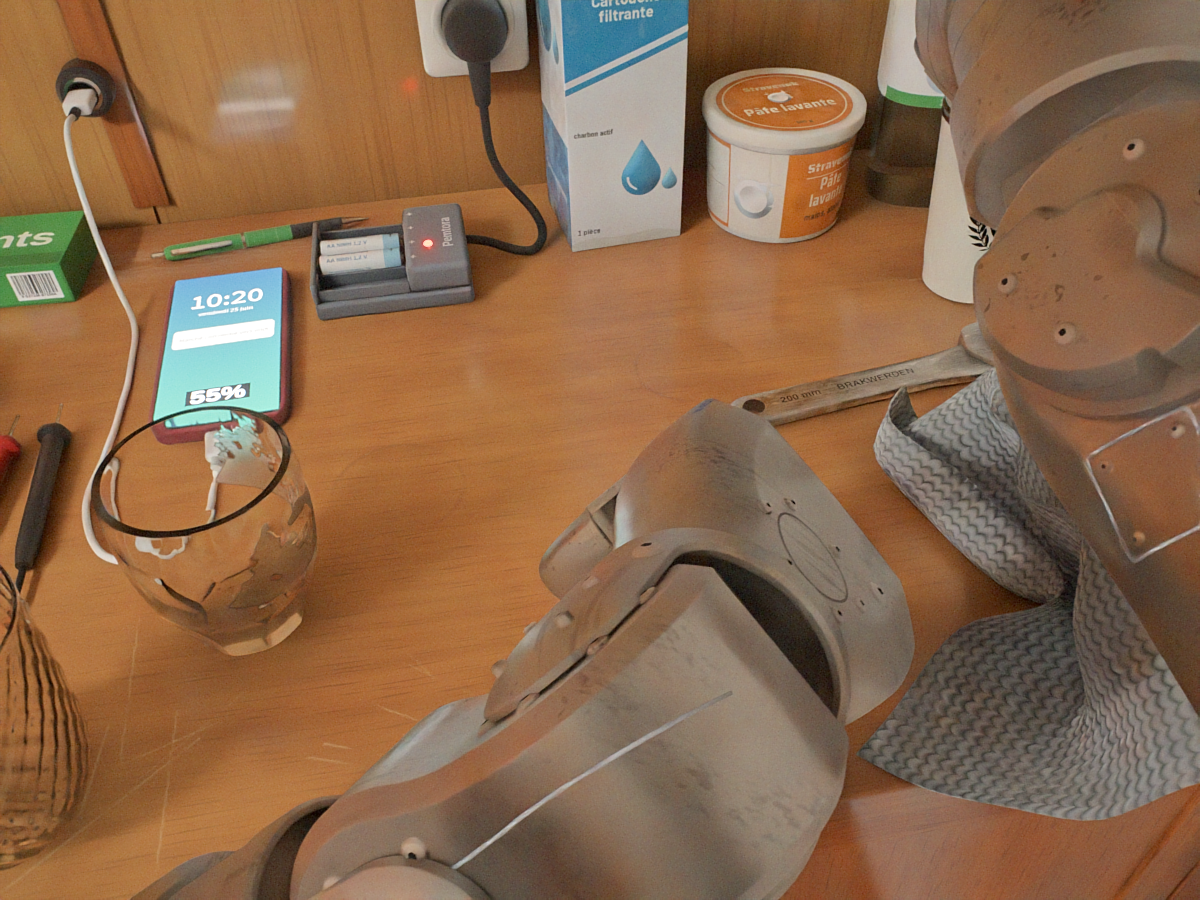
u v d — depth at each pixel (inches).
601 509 12.72
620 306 24.12
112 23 23.84
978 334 22.12
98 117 25.22
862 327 23.34
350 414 21.35
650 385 21.90
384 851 6.59
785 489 9.50
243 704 16.13
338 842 6.69
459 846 6.40
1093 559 14.88
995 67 9.19
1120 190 7.43
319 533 18.84
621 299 24.33
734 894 5.67
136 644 17.03
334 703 16.12
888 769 15.05
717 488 8.68
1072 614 15.64
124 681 16.49
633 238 26.11
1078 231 7.62
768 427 10.46
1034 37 8.89
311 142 26.67
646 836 5.69
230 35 24.51
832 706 7.47
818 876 18.85
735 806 5.73
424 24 23.81
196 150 26.23
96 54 24.08
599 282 24.89
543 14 23.59
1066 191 7.96
